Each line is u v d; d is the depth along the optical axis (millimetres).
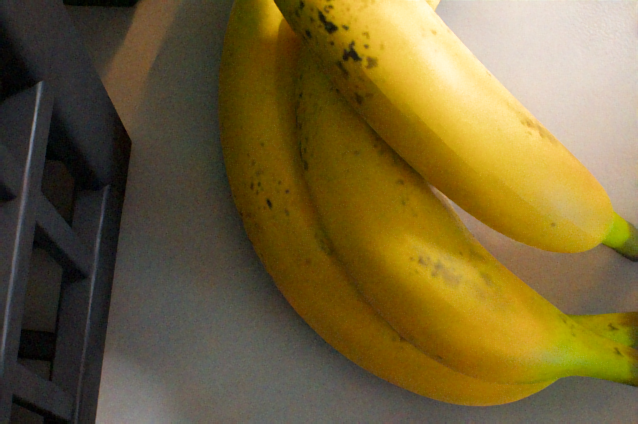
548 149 398
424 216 412
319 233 437
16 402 374
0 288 335
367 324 435
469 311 407
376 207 411
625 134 476
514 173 393
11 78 339
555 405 460
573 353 418
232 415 460
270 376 462
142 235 472
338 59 395
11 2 305
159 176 475
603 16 484
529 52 482
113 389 462
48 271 470
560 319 420
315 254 436
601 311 465
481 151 390
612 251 469
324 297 437
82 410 435
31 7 323
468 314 407
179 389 462
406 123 391
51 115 368
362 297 435
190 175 475
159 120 479
